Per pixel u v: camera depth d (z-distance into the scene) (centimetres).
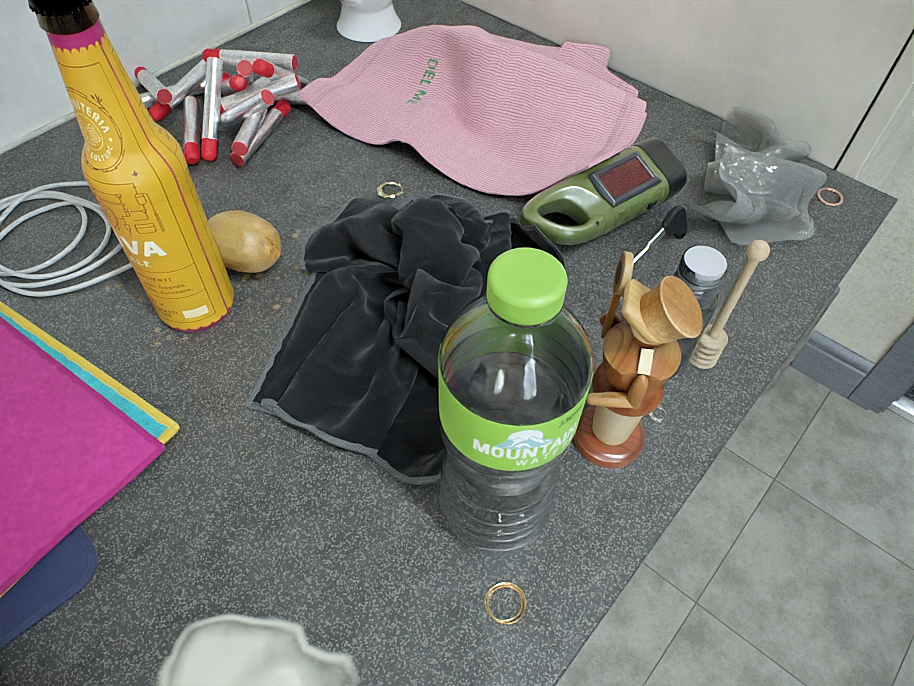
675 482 42.1
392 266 49.6
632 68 67.2
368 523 40.2
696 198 57.6
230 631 36.5
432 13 74.4
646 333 33.0
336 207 56.0
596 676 119.5
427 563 38.9
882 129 55.8
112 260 52.1
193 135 59.2
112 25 61.0
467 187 57.8
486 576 38.5
